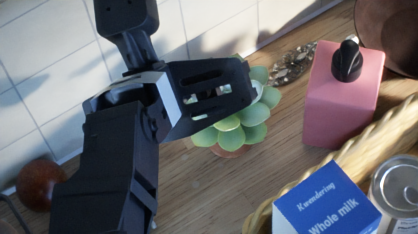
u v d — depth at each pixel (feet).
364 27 3.449
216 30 3.238
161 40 3.071
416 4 3.566
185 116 2.307
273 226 2.648
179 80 2.290
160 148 3.356
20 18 2.510
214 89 2.360
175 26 3.049
